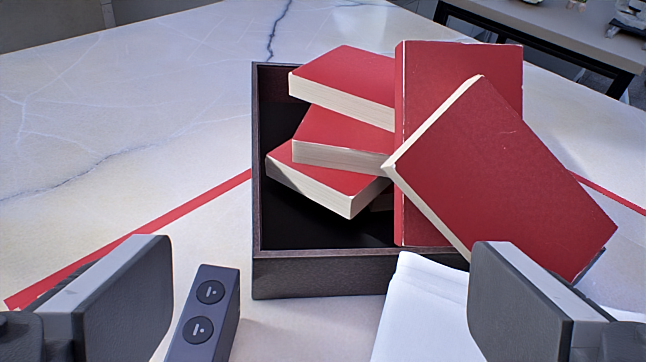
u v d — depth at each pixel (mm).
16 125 527
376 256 372
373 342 378
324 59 525
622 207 551
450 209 356
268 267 364
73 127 536
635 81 2848
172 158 517
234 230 450
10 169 474
